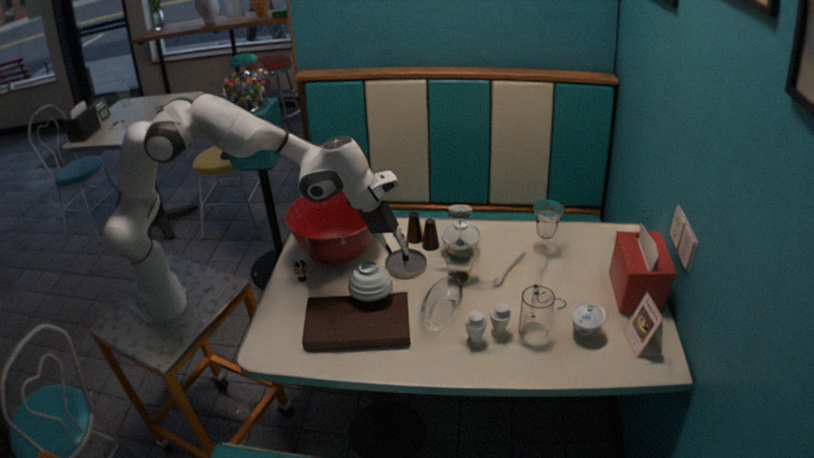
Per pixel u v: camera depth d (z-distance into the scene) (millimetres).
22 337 2430
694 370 1209
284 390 2190
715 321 1112
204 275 1701
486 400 2105
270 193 2577
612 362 1274
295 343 1398
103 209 3507
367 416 2059
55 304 2663
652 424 1476
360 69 2147
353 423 2035
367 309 1441
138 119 2845
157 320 1518
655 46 1527
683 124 1341
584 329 1310
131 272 2890
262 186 2543
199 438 1551
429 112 2160
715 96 1111
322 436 1995
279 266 1668
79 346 2392
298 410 2102
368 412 2076
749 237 959
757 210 923
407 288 1558
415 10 2017
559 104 2069
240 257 2963
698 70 1201
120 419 2031
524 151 2190
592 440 1889
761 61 859
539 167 2217
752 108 924
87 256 3041
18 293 2748
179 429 2008
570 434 1925
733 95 1010
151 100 3097
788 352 762
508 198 2307
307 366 1331
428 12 2016
